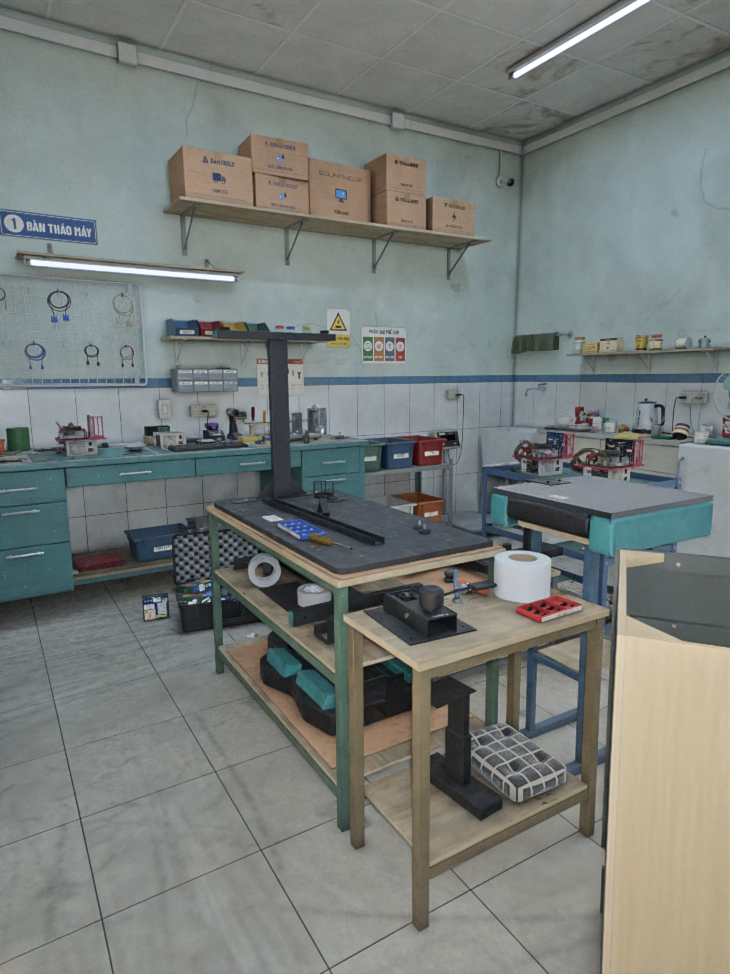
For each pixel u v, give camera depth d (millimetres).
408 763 2112
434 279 5135
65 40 3612
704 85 4097
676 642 964
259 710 2448
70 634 3187
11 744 2256
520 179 5448
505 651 1515
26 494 3171
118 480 3384
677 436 4007
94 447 3594
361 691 1673
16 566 3194
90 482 3314
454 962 1417
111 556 3830
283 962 1420
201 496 4385
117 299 3939
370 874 1655
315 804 1918
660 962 1052
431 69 4128
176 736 2282
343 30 3664
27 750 2218
